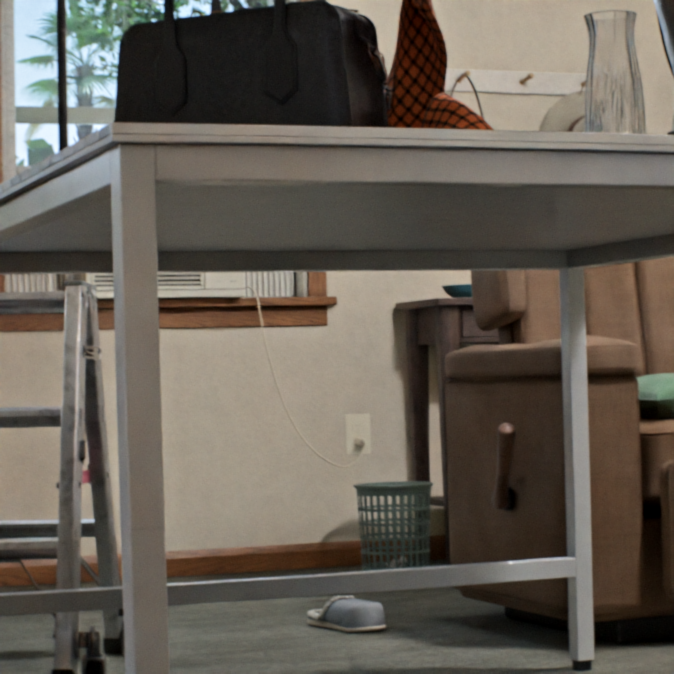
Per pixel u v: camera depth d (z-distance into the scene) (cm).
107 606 331.2
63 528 348.3
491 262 359.5
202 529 573.7
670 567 389.6
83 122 575.1
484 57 611.3
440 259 355.8
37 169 214.3
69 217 263.5
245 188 231.6
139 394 184.1
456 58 607.8
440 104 232.5
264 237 311.5
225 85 229.7
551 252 364.1
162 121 233.5
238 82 229.0
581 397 365.5
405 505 575.2
